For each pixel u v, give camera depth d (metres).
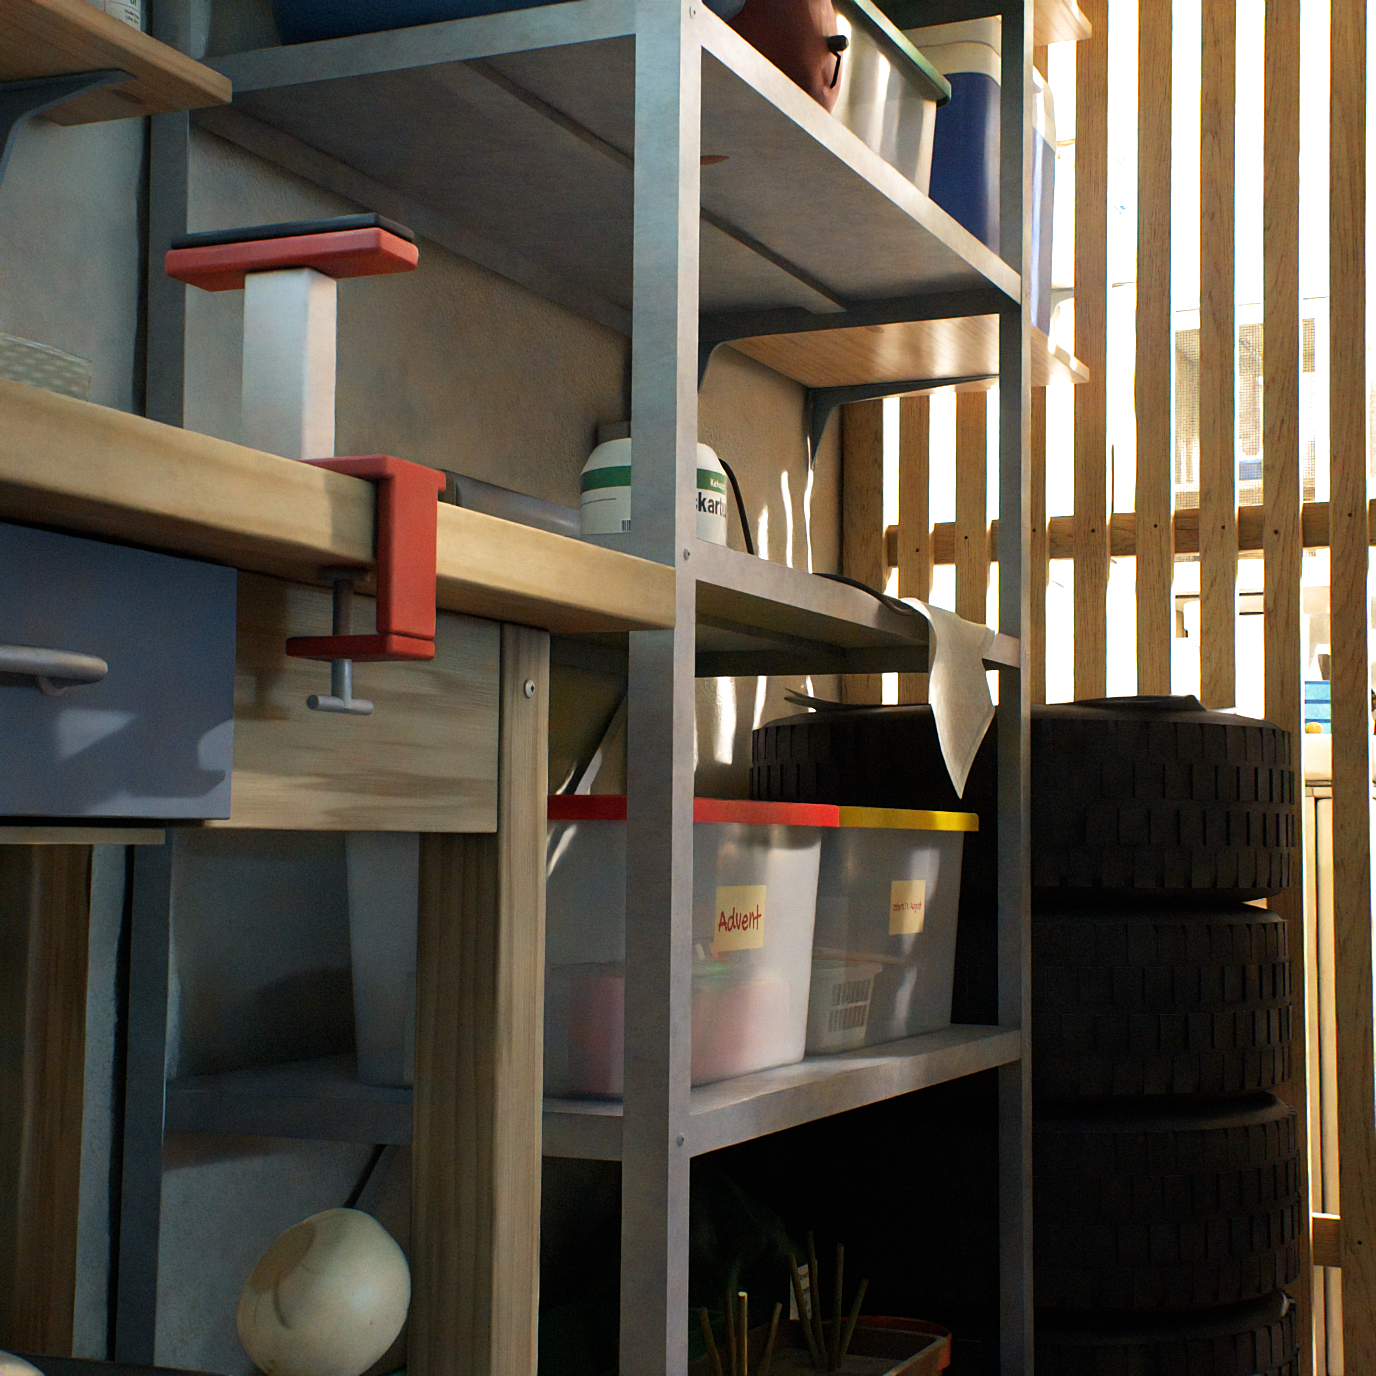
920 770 2.411
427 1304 1.367
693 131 1.587
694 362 1.581
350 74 1.683
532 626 1.414
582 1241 2.393
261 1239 1.872
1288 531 2.907
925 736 2.415
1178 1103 2.444
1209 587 2.943
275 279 1.144
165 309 1.736
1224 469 2.946
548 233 2.210
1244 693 4.193
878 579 3.131
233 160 1.863
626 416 2.551
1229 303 2.959
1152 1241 2.358
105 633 1.010
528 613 1.337
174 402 1.727
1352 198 2.905
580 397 2.431
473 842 1.377
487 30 1.637
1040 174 2.839
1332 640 2.876
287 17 1.807
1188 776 2.416
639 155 1.578
